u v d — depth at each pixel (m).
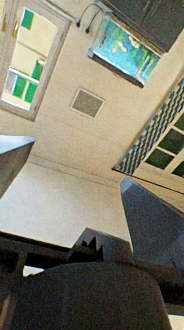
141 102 2.455
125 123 2.607
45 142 2.589
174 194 3.769
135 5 1.517
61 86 2.176
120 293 0.050
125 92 2.340
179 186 3.639
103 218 2.572
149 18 1.585
